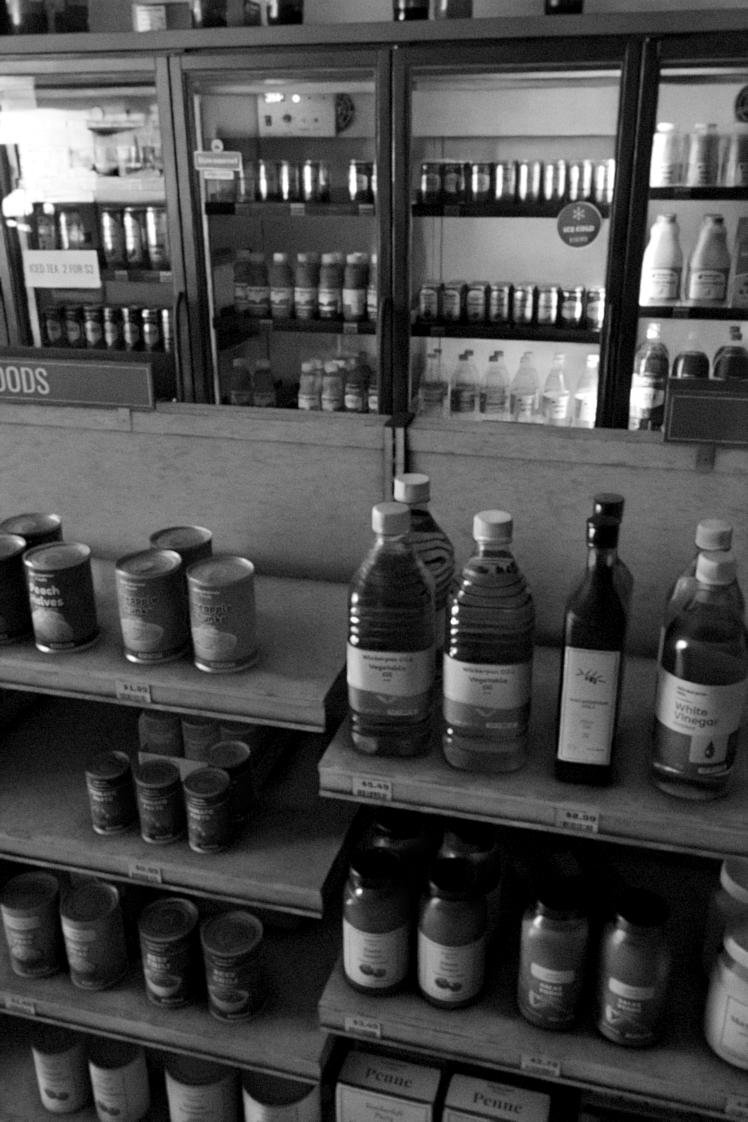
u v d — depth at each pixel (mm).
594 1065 1098
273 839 1232
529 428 1263
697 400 1158
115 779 1217
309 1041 1236
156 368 1396
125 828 1248
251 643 1150
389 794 1075
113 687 1160
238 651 1139
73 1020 1308
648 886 1355
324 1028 1185
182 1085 1335
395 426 1269
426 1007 1169
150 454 1386
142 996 1303
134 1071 1386
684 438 1178
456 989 1149
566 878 1127
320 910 1165
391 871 1141
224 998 1249
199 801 1180
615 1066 1093
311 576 1392
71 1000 1298
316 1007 1284
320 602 1316
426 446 1273
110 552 1465
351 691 1075
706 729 979
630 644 1306
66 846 1227
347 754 1098
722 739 986
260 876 1171
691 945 1255
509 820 1043
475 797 1050
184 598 1181
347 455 1310
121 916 1320
